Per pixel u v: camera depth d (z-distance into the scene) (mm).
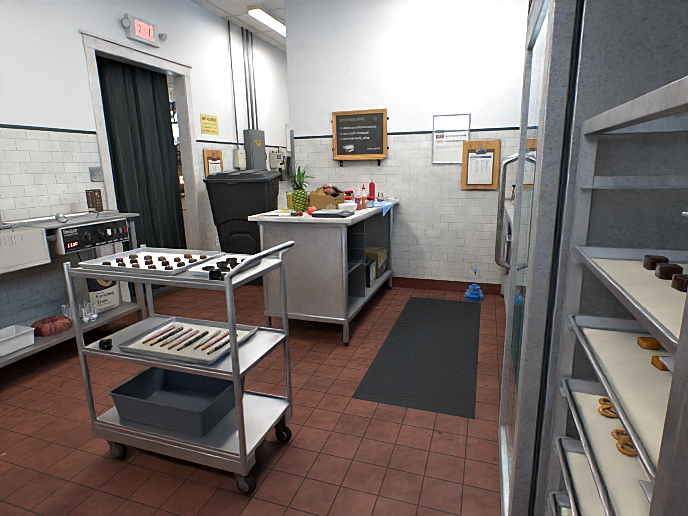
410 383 2317
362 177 4034
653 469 387
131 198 3837
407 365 2525
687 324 324
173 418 1615
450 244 3898
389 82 3761
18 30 2652
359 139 3956
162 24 3794
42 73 2807
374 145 3922
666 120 679
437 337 2923
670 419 343
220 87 4652
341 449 1795
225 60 4713
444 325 3140
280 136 6046
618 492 555
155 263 1649
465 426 1937
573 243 764
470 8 3426
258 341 1688
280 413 1747
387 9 3634
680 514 344
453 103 3625
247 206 3997
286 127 6163
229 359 1534
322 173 4159
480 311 3437
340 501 1517
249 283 4313
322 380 2377
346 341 2807
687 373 320
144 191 3974
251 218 2786
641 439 458
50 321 2710
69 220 2686
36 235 2359
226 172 3997
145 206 4001
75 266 3108
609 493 554
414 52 3638
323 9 3810
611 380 584
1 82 2575
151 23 3611
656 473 364
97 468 1708
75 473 1682
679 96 359
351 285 3251
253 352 1588
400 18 3615
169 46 3890
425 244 3975
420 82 3675
